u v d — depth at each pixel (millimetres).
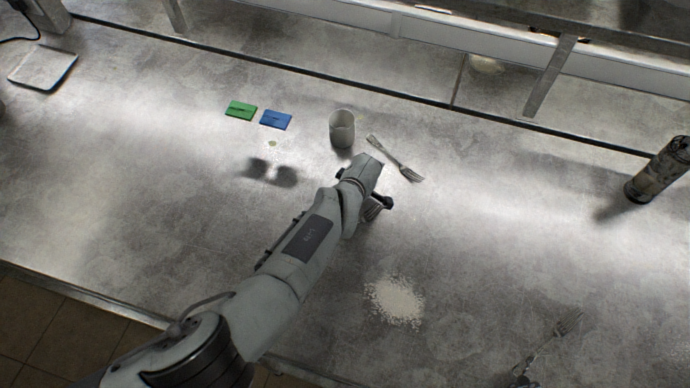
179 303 947
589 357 893
